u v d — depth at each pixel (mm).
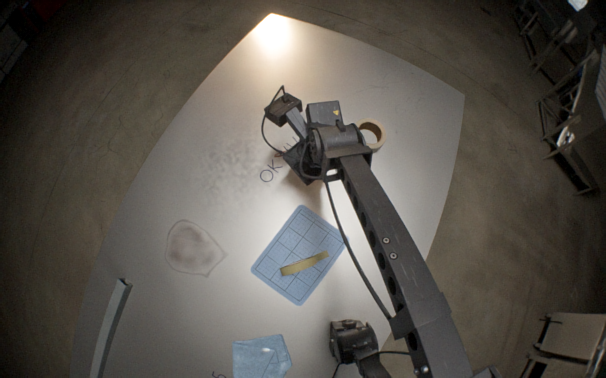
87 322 535
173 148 709
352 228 638
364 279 211
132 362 508
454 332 122
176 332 553
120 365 499
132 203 659
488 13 2358
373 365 299
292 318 573
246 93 761
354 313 574
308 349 547
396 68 798
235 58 811
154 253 618
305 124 460
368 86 769
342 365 530
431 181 673
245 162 692
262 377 517
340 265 611
